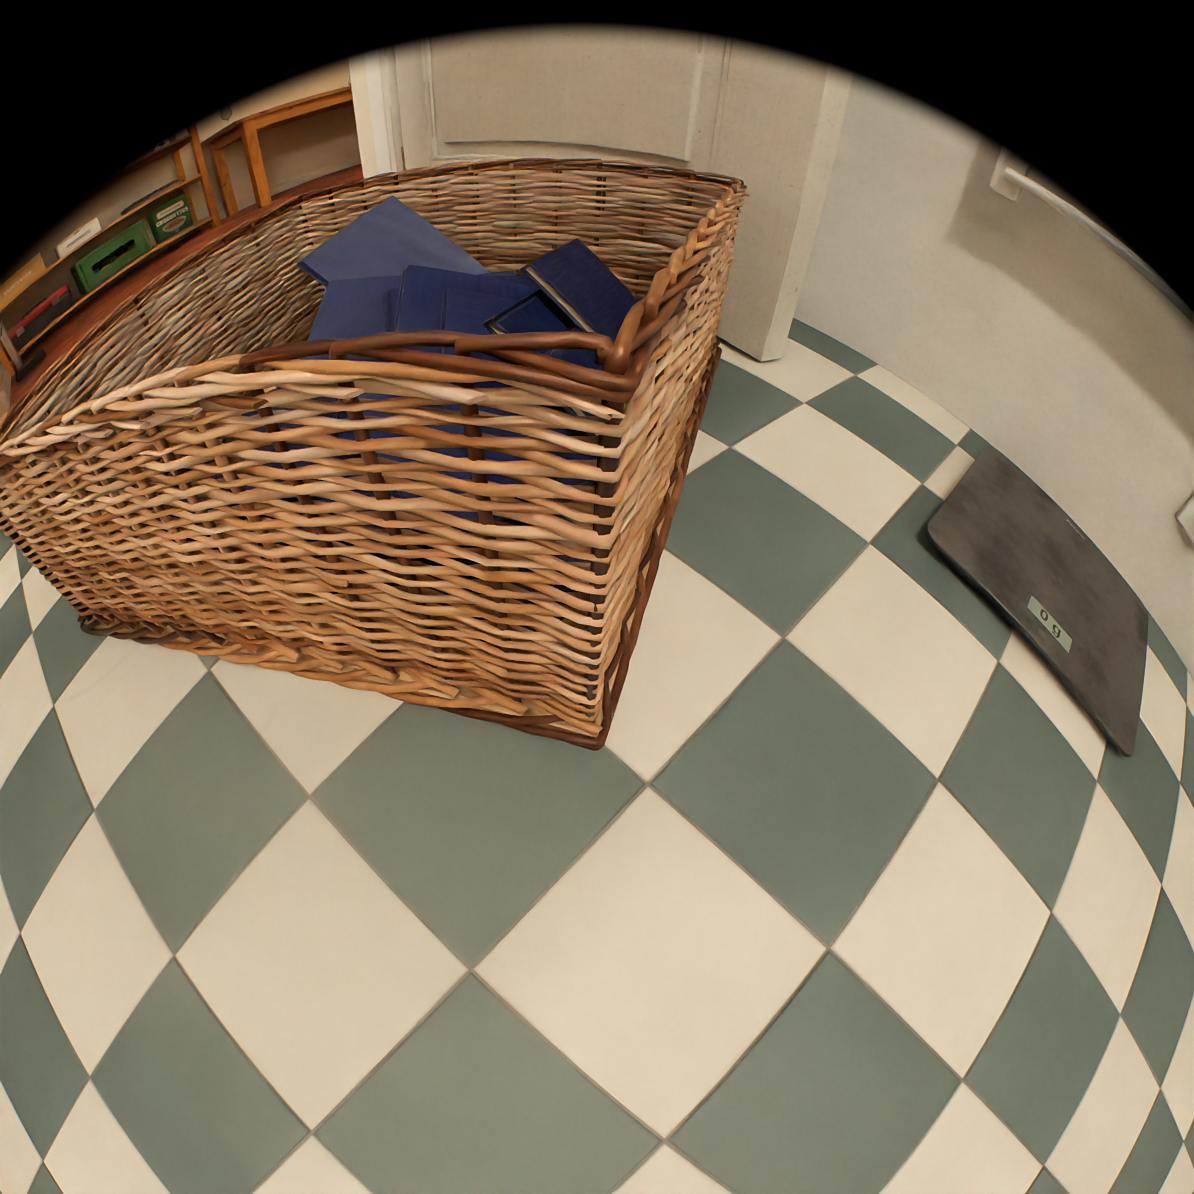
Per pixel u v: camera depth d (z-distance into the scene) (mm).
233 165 875
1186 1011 328
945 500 439
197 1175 298
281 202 1128
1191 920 355
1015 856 371
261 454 187
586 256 343
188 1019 330
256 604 321
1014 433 470
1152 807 387
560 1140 321
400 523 224
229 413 163
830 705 397
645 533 362
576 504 201
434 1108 324
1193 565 339
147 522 246
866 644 412
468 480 201
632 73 163
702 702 394
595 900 359
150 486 214
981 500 445
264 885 356
